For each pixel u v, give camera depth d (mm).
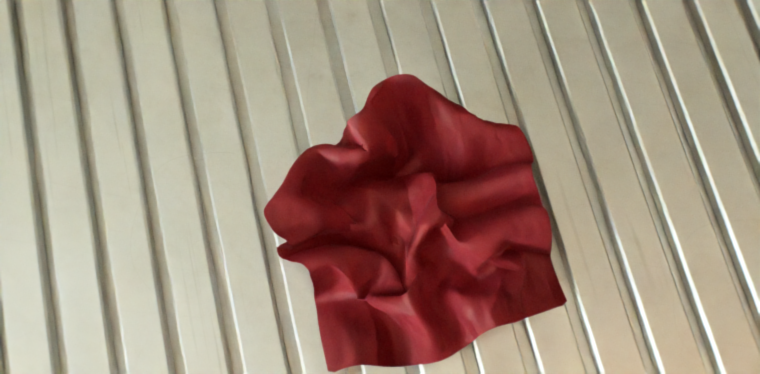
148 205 517
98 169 512
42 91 528
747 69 521
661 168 503
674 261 498
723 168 502
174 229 499
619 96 525
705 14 533
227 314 496
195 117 533
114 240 498
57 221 503
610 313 478
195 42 536
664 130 510
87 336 482
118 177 510
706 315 477
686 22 531
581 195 499
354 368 484
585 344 485
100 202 518
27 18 544
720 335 473
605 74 535
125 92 528
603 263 487
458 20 536
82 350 479
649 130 511
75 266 494
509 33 532
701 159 506
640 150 511
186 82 541
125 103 525
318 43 533
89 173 524
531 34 532
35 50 537
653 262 487
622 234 492
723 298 479
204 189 519
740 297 491
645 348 484
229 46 547
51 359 479
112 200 506
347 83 538
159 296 490
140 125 532
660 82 533
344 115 531
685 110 514
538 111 516
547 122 514
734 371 467
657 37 529
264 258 494
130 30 539
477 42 531
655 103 516
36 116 524
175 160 512
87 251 497
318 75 527
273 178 507
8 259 496
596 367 478
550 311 480
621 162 505
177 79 534
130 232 499
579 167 517
